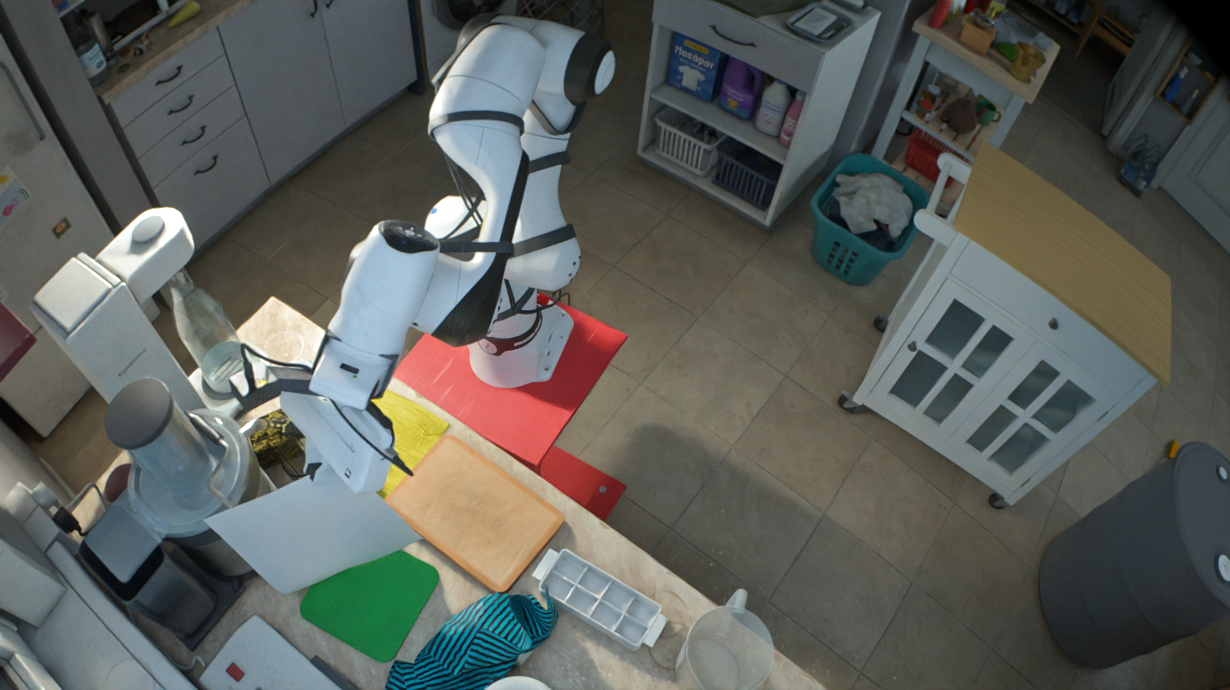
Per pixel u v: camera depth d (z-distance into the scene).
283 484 1.236
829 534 2.176
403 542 1.161
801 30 1.683
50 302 0.850
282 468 1.244
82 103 1.516
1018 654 2.072
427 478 1.215
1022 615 2.107
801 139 2.034
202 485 0.981
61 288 0.856
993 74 1.729
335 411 0.844
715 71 2.060
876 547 2.166
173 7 1.663
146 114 1.771
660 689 1.143
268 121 2.207
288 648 1.099
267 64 2.002
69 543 1.042
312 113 2.345
